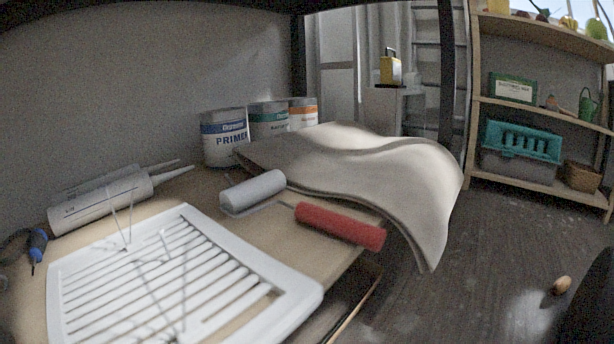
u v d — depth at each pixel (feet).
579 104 2.114
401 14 4.168
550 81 2.651
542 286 1.301
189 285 0.612
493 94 2.894
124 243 0.775
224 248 0.781
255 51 2.328
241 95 2.330
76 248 0.689
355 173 1.297
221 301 0.569
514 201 2.840
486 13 2.285
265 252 0.817
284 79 2.759
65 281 0.471
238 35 2.108
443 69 1.727
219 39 1.957
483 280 1.635
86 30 0.955
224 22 1.938
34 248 0.485
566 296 1.045
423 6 3.479
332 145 1.813
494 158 3.026
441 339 1.216
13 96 0.561
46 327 0.268
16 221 0.674
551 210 2.396
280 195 1.246
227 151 1.603
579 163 2.336
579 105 2.115
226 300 0.575
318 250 0.825
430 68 4.234
